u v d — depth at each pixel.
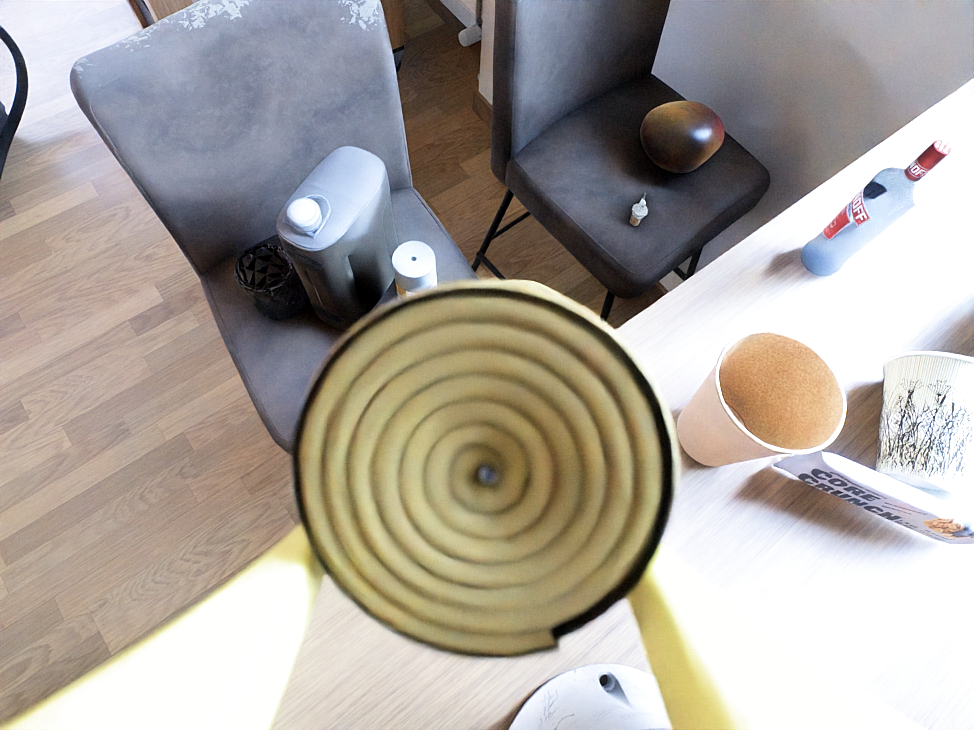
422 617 0.089
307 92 0.793
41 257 1.672
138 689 0.064
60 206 1.743
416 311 0.082
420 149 1.929
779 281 0.544
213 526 1.420
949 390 0.430
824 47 0.952
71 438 1.478
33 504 1.409
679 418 0.477
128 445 1.481
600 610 0.089
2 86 1.907
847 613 0.432
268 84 0.760
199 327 1.623
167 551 1.390
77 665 1.285
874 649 0.423
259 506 1.447
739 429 0.365
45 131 1.848
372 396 0.085
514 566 0.087
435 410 0.085
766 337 0.398
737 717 0.062
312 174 0.719
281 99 0.783
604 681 0.402
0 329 1.577
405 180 1.003
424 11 2.193
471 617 0.088
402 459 0.086
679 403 0.488
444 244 0.974
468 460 0.087
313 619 0.404
